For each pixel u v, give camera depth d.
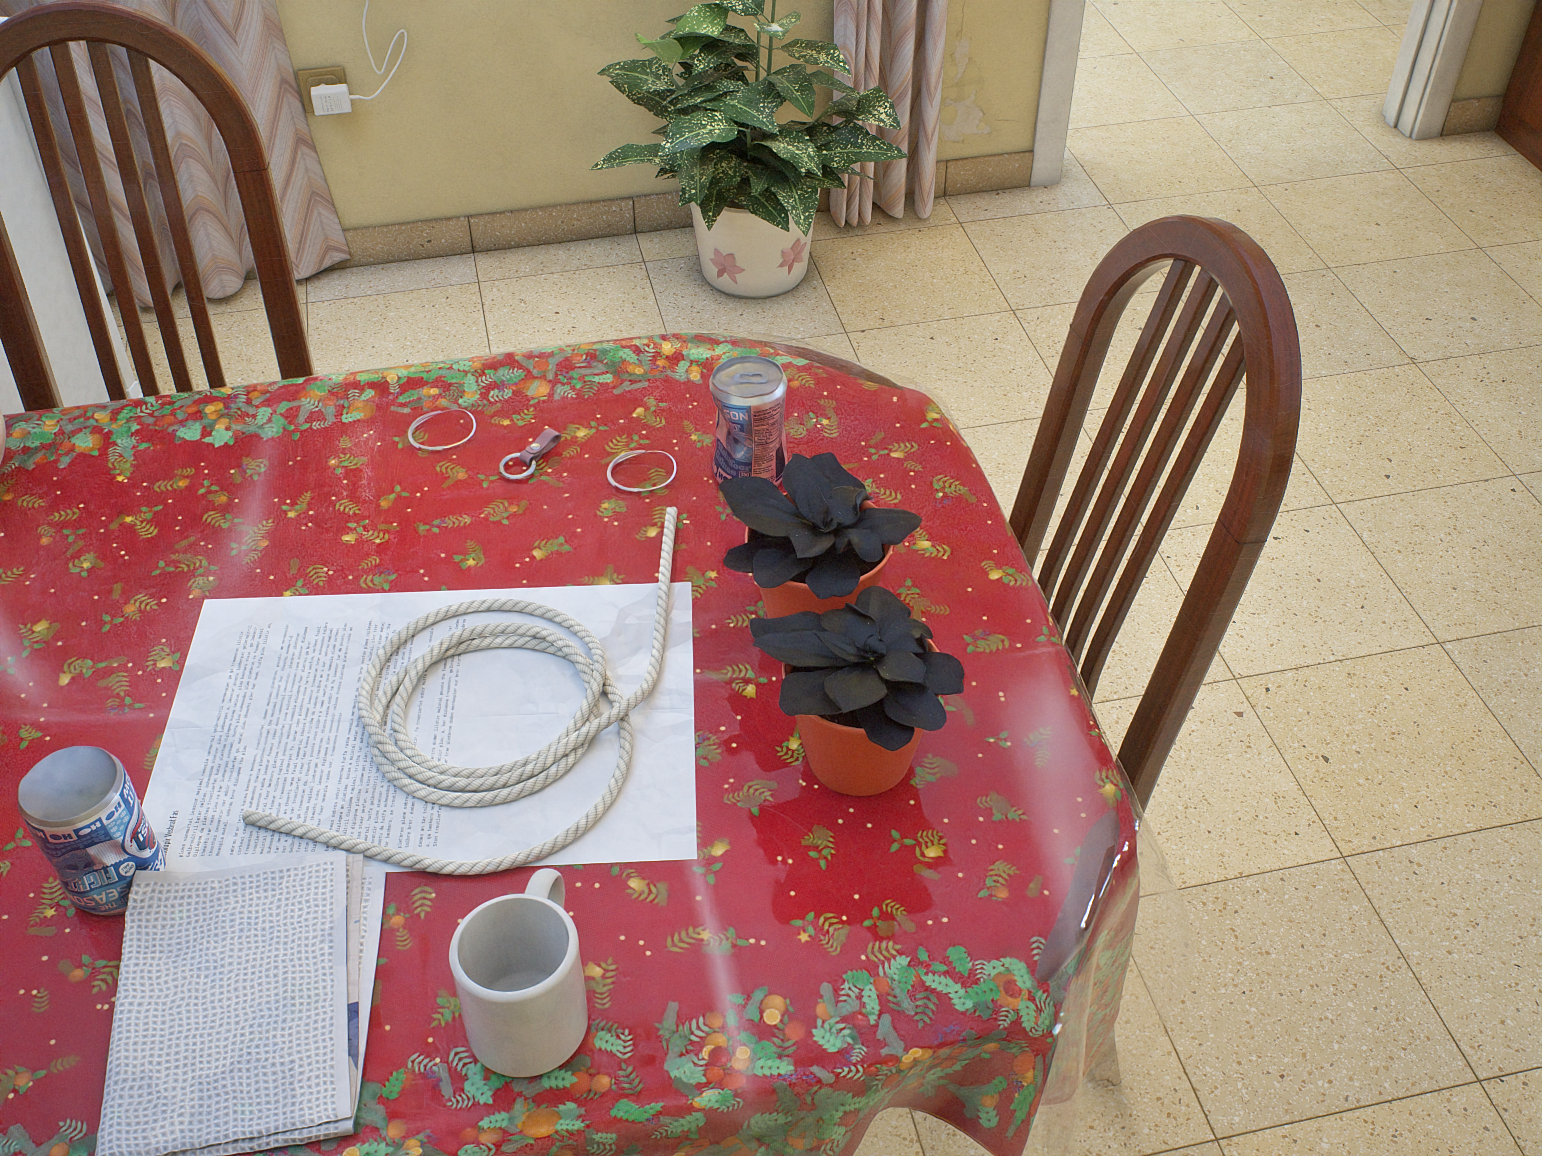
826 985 1.079
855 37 2.935
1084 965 1.194
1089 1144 1.799
